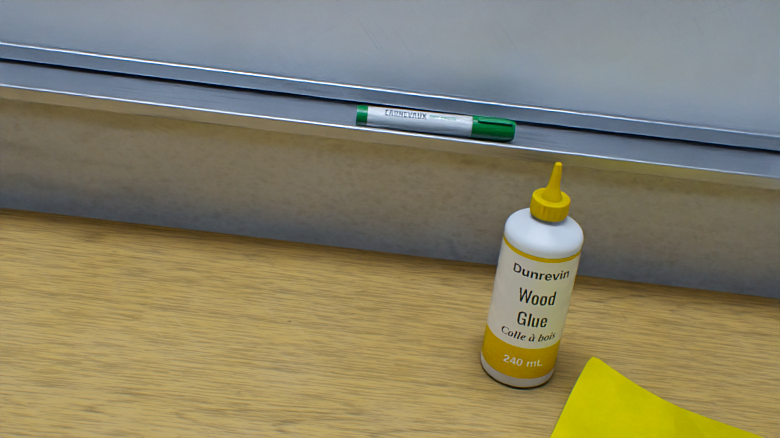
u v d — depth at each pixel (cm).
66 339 93.1
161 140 106.4
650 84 100.0
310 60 100.2
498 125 97.7
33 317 95.1
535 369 93.0
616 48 98.5
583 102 101.1
